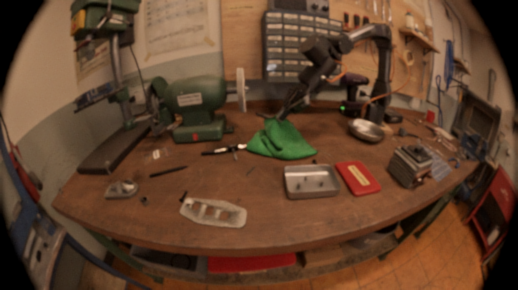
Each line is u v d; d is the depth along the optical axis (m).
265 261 0.583
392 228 0.588
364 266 0.776
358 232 0.231
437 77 0.624
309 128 0.568
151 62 0.612
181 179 0.354
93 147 0.799
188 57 0.632
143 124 0.621
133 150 0.483
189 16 0.512
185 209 0.275
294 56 0.639
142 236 0.216
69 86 0.470
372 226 0.229
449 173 0.281
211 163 0.406
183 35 0.562
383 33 0.313
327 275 0.790
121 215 0.247
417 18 0.389
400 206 0.242
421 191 0.259
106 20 0.229
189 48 0.608
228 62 0.644
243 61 0.647
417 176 0.248
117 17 0.290
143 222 0.243
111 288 0.386
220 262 0.576
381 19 0.479
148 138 0.559
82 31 0.170
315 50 0.303
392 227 0.596
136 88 0.673
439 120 0.837
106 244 0.419
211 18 0.536
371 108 0.538
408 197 0.256
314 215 0.262
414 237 0.814
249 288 0.766
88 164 0.354
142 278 0.707
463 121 0.800
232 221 0.256
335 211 0.264
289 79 0.646
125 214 0.251
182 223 0.252
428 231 0.792
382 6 0.409
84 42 0.199
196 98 0.430
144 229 0.230
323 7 0.413
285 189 0.322
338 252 0.641
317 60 0.327
